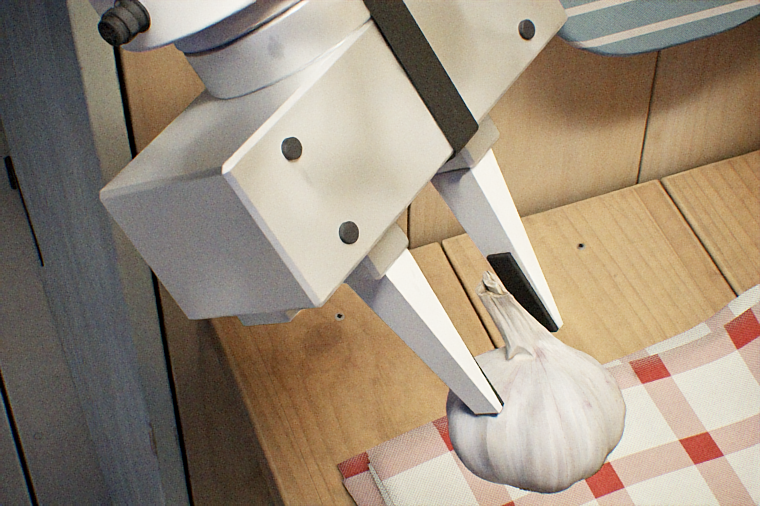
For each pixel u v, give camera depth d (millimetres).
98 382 1272
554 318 527
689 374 786
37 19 841
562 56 791
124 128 727
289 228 427
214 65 454
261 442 771
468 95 476
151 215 448
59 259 1335
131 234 460
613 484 746
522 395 513
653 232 854
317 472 759
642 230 855
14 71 1198
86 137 751
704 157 889
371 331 813
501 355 530
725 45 828
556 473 507
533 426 507
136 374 860
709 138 879
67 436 1835
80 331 1325
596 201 869
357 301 825
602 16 723
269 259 430
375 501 745
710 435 763
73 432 1838
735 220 860
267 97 444
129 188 447
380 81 453
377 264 469
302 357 803
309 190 433
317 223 433
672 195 872
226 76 454
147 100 717
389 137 454
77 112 761
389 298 485
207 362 864
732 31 822
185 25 431
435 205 838
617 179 876
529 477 512
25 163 1447
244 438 926
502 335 523
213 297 458
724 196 871
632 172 876
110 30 429
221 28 443
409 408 783
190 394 879
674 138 868
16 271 1992
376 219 447
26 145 1336
